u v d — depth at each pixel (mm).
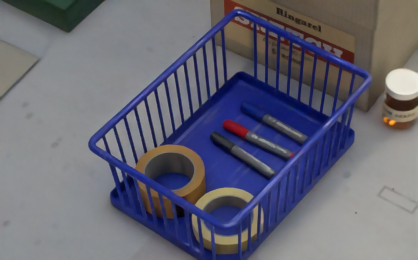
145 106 1805
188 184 1789
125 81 2016
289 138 1908
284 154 1868
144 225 1799
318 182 1847
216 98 1962
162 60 2046
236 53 2047
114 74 2029
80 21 2119
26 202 1848
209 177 1861
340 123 1895
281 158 1880
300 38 1851
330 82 1946
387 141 1898
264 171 1847
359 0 1773
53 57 2064
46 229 1810
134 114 1964
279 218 1780
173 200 1650
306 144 1702
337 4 1808
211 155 1891
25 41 2095
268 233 1771
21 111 1980
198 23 2105
